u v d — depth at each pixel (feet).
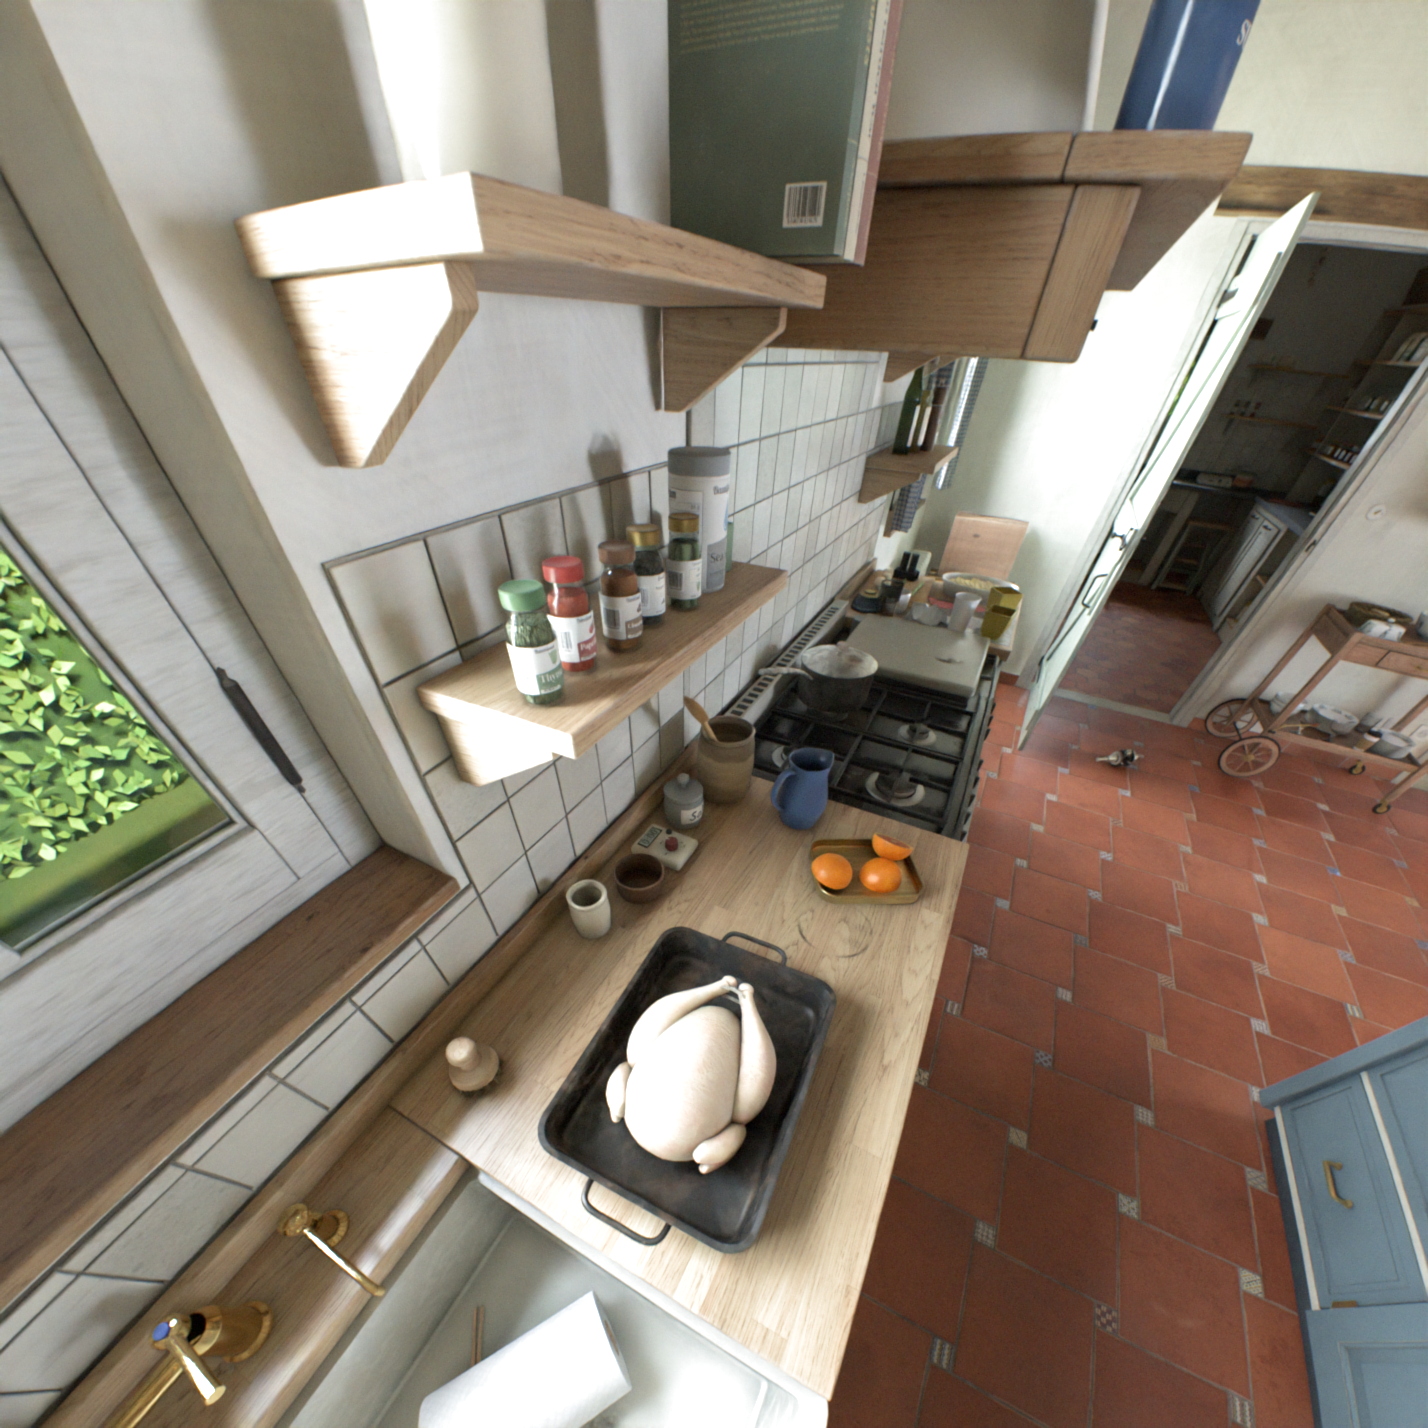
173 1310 1.581
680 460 1.898
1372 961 6.293
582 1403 1.907
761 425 3.005
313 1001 1.664
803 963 2.697
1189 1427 3.476
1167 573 17.010
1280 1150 4.660
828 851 3.248
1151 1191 4.553
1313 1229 3.928
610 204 1.621
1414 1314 3.001
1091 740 9.799
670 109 1.267
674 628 1.979
